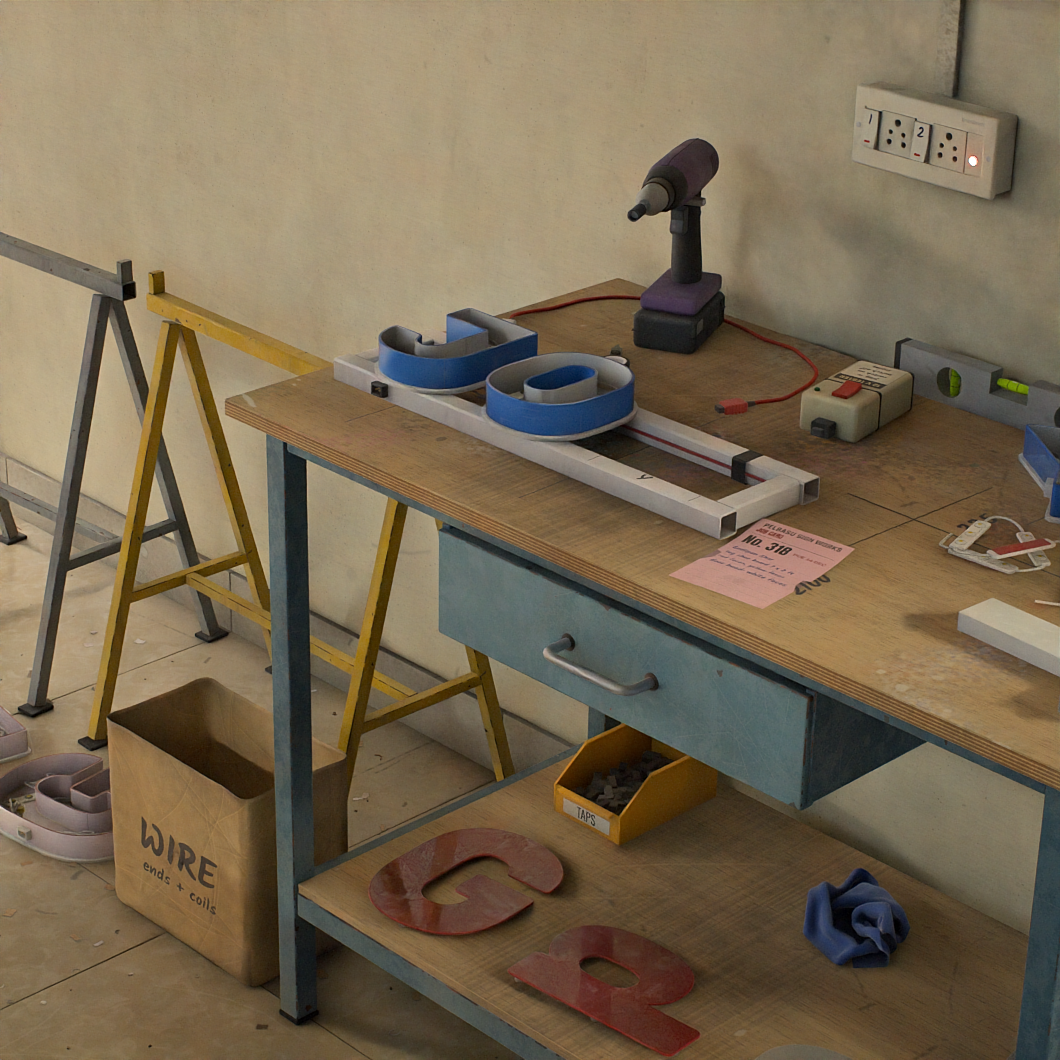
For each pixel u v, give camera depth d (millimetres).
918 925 2927
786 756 2329
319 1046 3026
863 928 2879
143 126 3810
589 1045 2710
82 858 3381
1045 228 2697
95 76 3864
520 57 3194
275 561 2831
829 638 2273
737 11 2919
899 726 2228
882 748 2395
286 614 2844
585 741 3146
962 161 2701
